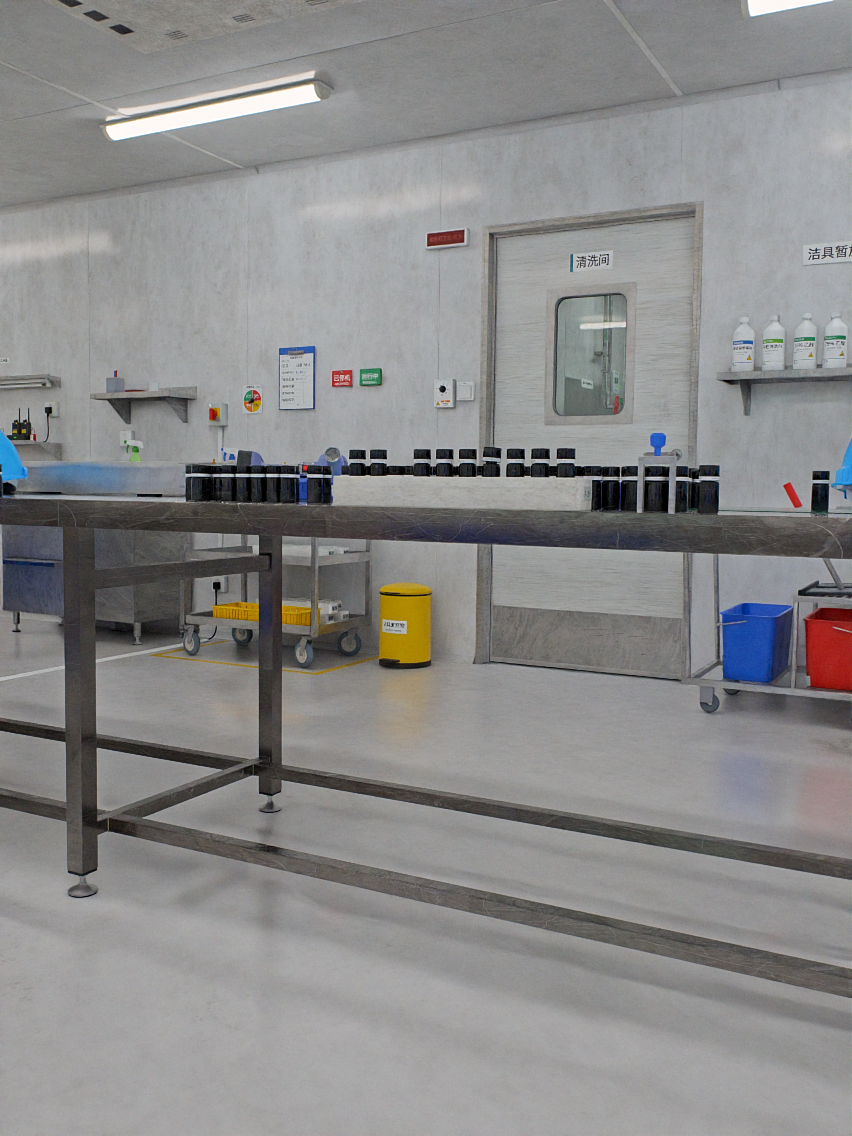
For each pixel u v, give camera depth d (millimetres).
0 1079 1487
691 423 4480
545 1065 1541
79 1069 1515
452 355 5002
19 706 3947
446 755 3306
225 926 2010
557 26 3751
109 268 5997
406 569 5190
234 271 5581
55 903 2109
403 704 4069
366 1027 1642
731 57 4001
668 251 4552
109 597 5480
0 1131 1368
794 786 3008
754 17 3660
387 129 4859
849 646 3729
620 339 6989
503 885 2234
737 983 1804
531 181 4762
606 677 4703
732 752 3389
